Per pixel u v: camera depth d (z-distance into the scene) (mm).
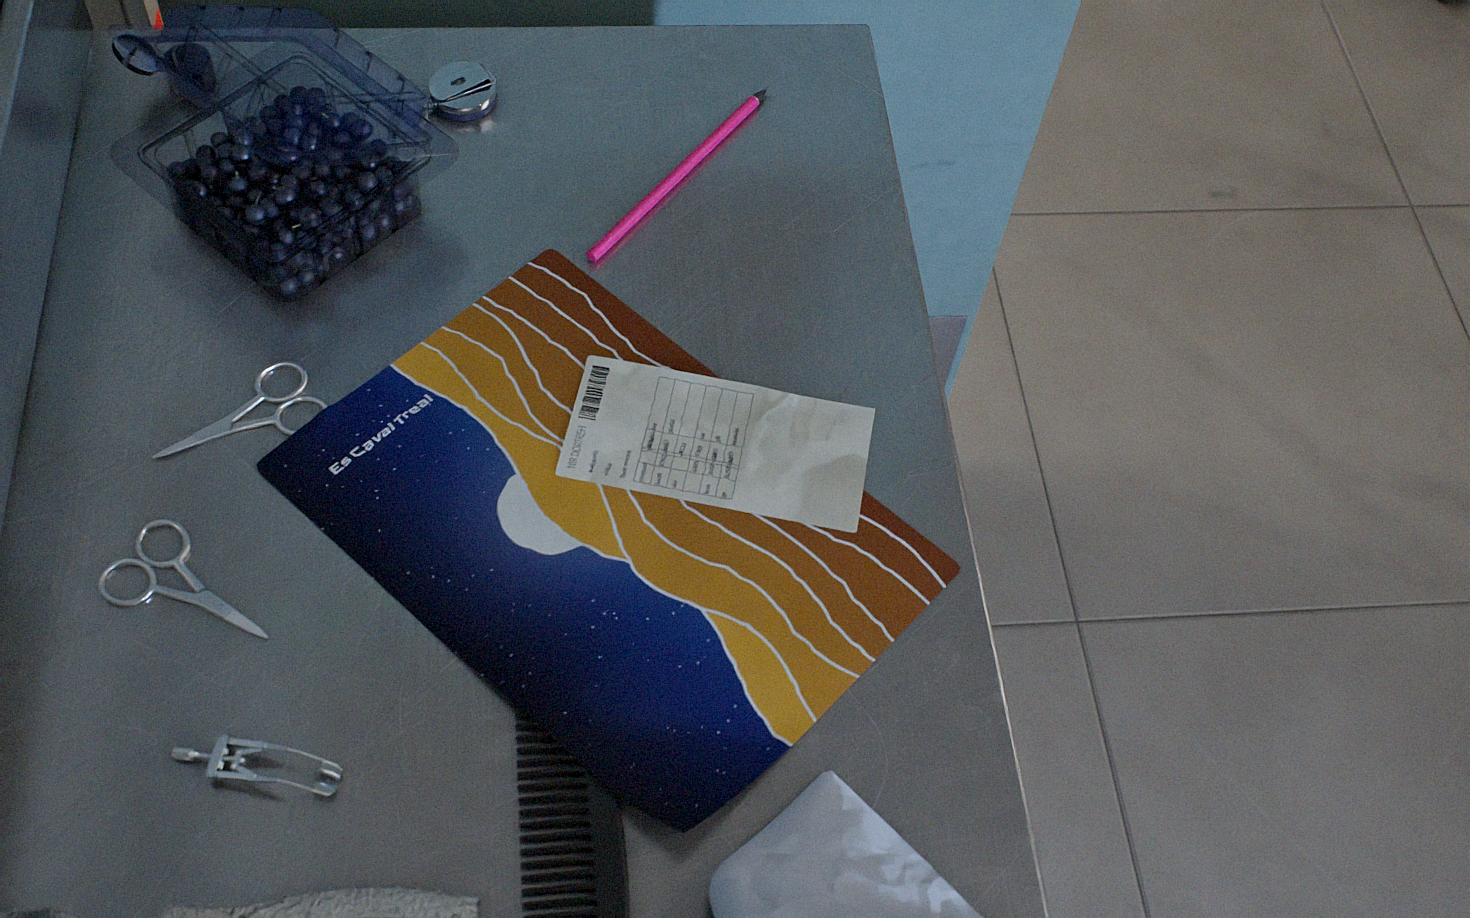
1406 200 2146
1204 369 1961
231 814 701
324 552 776
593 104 957
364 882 688
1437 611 1792
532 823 703
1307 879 1607
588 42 986
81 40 933
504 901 688
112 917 673
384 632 754
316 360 839
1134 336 1982
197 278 863
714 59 985
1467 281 2072
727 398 842
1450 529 1855
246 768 713
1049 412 1907
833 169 941
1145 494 1852
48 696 725
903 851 706
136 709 724
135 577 761
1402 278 2067
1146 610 1766
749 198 923
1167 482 1863
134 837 692
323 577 768
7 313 787
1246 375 1960
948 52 1269
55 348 831
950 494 820
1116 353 1965
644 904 692
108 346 834
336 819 703
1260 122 2209
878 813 722
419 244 887
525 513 795
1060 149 2153
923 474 826
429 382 835
